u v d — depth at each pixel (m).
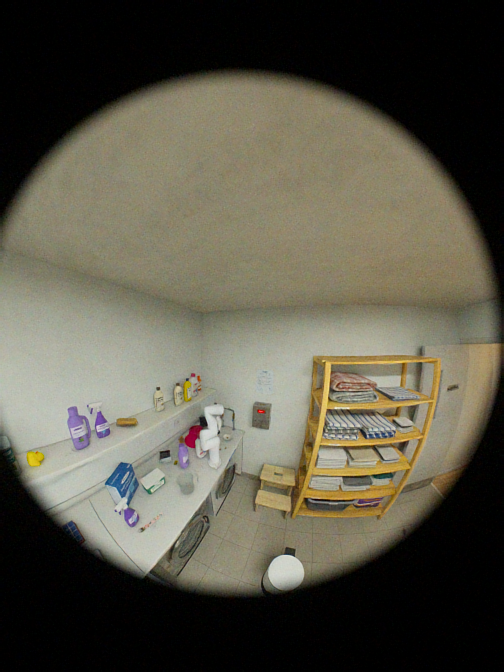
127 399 0.767
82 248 0.316
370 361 0.685
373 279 0.571
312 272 0.629
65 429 0.332
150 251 0.456
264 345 1.409
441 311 0.627
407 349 0.823
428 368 0.610
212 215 0.320
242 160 0.163
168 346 1.202
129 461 0.640
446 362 0.510
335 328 1.149
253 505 0.888
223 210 0.303
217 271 0.676
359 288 0.723
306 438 1.104
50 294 0.332
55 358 0.365
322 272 0.614
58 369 0.374
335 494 0.625
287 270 0.639
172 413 0.927
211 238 0.424
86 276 0.511
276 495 0.887
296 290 0.900
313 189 0.210
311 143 0.106
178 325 1.334
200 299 1.170
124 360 0.783
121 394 0.729
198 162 0.161
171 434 1.114
